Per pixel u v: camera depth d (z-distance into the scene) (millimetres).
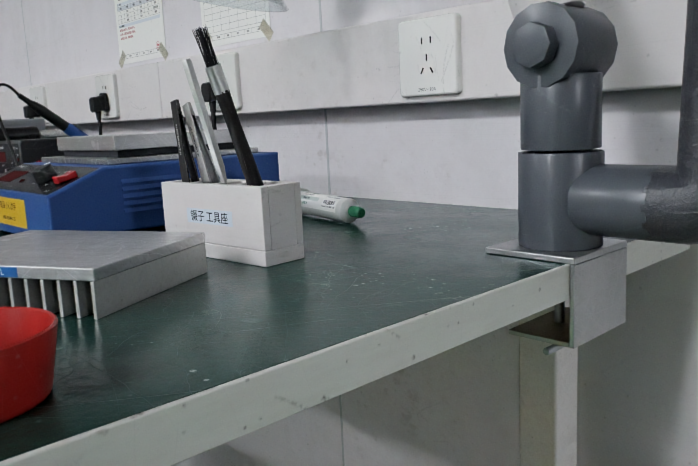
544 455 637
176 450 270
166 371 304
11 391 256
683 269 648
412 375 930
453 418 887
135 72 1287
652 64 602
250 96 1036
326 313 382
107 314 399
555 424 624
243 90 1047
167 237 480
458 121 812
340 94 893
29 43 1756
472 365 851
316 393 320
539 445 639
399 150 887
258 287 449
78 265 396
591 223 475
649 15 597
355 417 1031
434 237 600
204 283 468
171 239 471
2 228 713
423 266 488
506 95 714
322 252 556
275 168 777
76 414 262
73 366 316
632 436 710
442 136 832
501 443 836
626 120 666
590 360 732
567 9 461
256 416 296
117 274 407
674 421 675
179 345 339
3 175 767
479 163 799
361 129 931
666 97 636
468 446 876
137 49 1348
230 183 557
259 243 510
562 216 486
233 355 321
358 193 954
